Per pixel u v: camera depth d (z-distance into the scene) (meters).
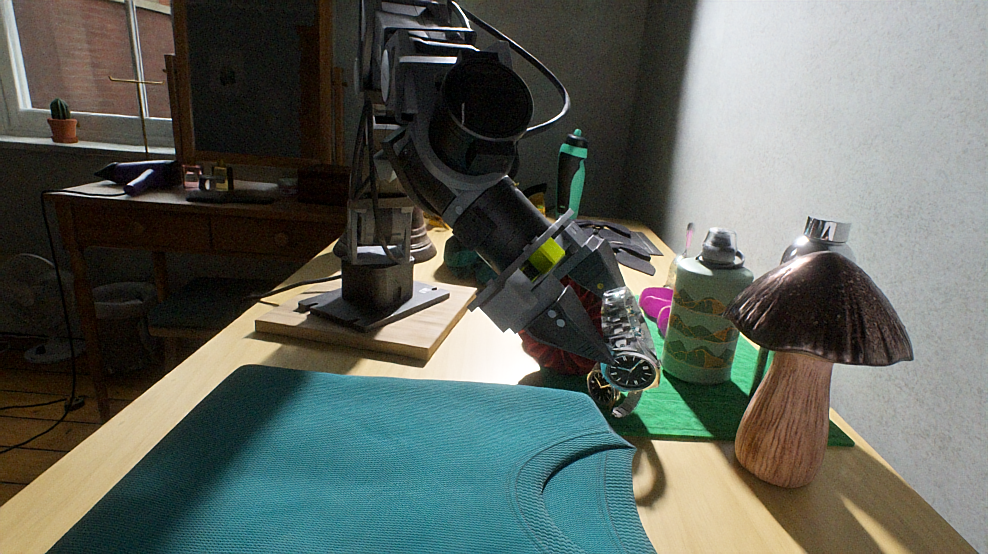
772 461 0.476
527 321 0.360
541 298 0.349
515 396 0.486
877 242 0.622
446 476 0.382
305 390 0.470
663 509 0.450
